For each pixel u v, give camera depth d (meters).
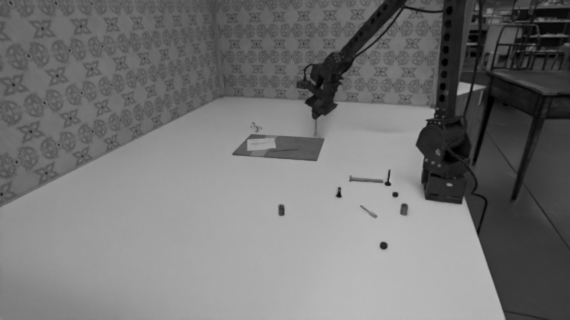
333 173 0.983
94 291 0.585
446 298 0.547
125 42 1.208
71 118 1.034
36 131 0.933
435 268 0.611
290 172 0.998
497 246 1.799
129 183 0.965
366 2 1.513
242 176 0.983
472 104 2.150
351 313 0.526
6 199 0.876
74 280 0.611
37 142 0.939
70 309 0.550
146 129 1.366
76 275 0.623
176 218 0.790
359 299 0.551
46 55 0.936
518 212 2.087
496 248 1.784
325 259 0.643
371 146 1.167
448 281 0.581
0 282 0.612
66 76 1.002
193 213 0.808
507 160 2.794
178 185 0.944
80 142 1.074
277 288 0.579
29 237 0.738
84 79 1.062
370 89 1.671
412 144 1.172
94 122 1.118
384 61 1.595
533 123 1.944
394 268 0.615
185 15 1.531
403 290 0.566
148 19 1.306
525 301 1.457
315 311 0.532
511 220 2.012
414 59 1.550
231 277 0.607
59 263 0.656
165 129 1.417
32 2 0.883
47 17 0.926
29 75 0.897
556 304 1.435
